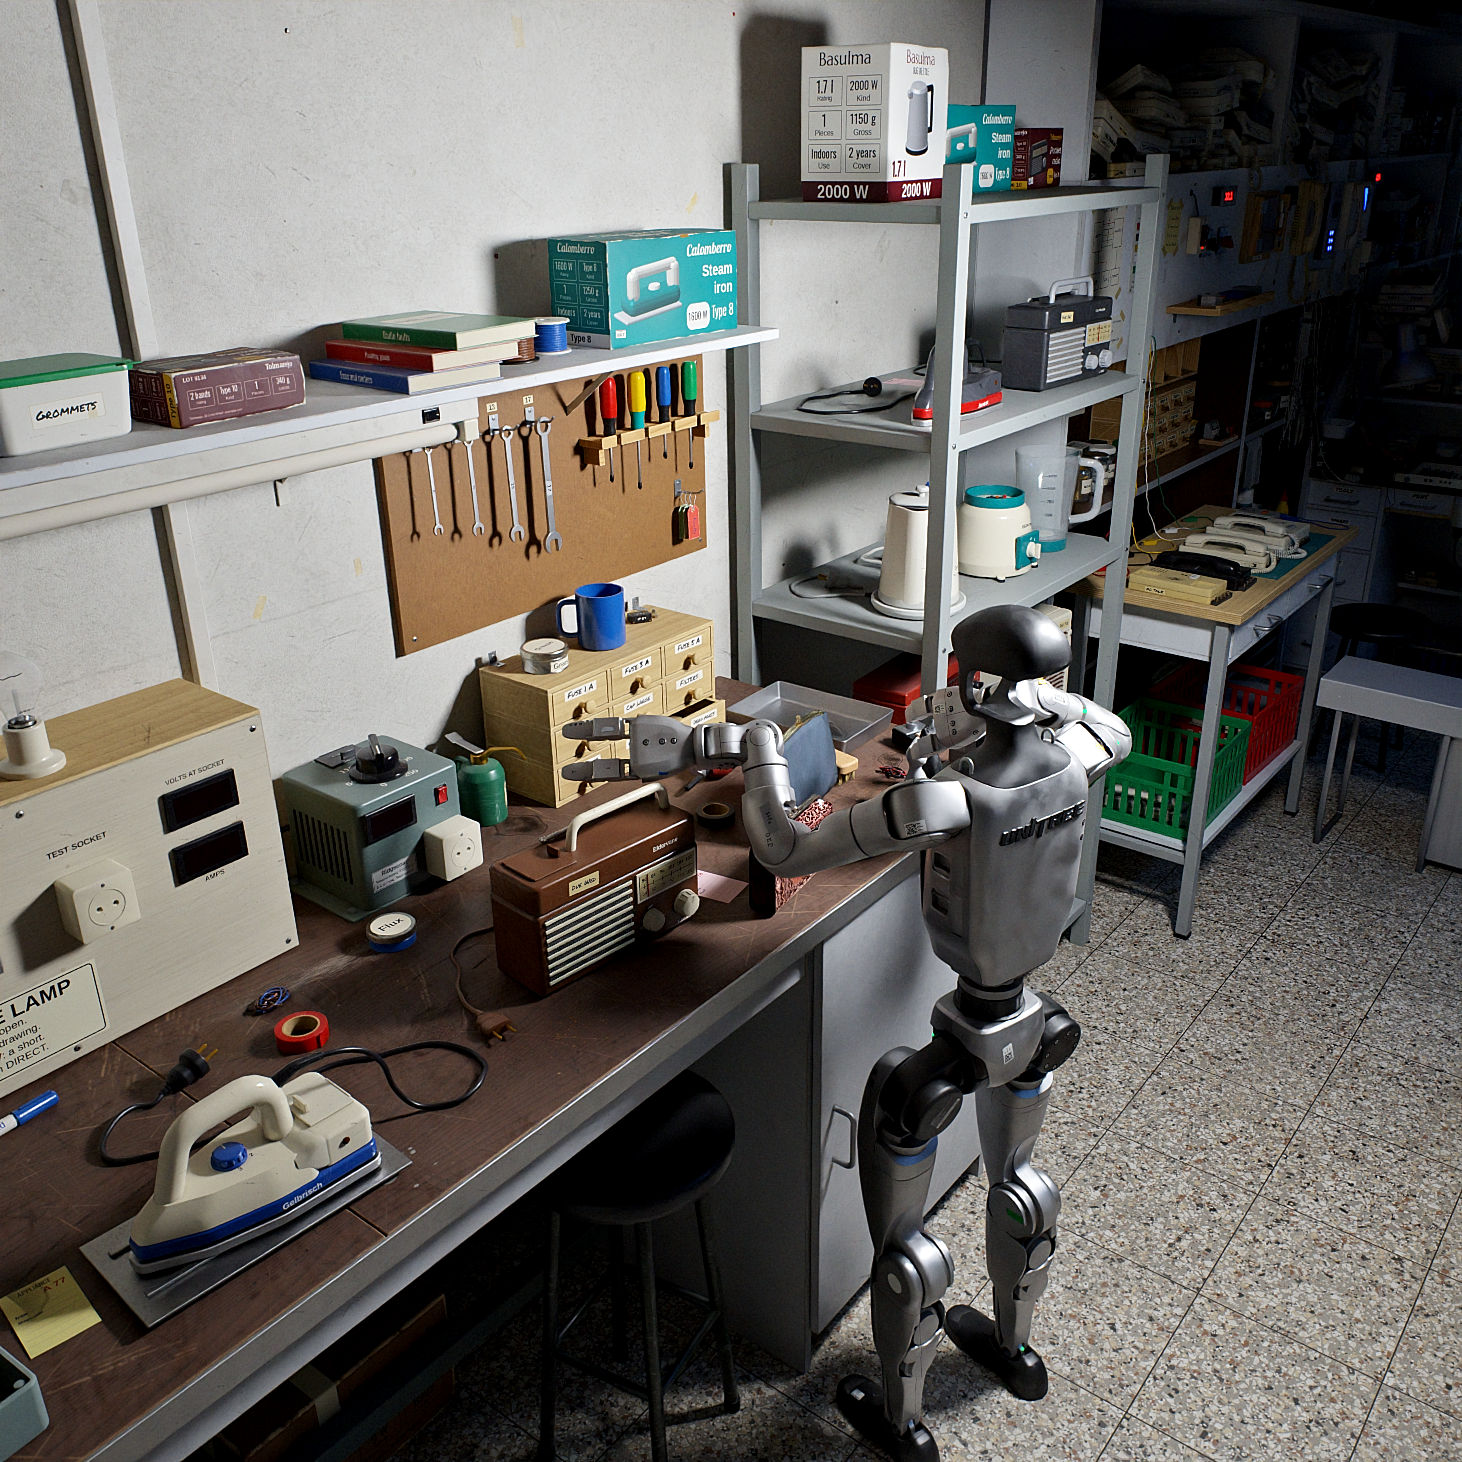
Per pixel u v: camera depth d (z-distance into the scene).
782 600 2.624
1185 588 3.079
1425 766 4.259
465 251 1.956
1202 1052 2.958
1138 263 2.728
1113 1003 3.128
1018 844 1.650
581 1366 1.959
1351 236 4.243
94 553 1.630
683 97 2.230
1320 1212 2.517
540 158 2.024
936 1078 1.791
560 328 1.949
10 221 1.470
